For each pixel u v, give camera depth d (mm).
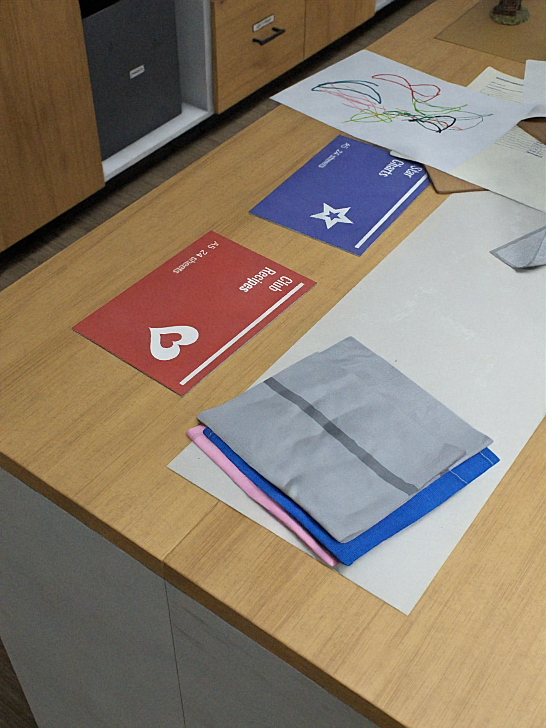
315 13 3005
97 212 2564
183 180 1062
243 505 718
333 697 636
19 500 801
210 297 903
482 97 1210
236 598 659
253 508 716
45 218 2352
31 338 859
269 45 2862
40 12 2047
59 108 2225
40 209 2322
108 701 1020
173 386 812
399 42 1341
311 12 2982
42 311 888
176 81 2677
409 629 642
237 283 920
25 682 1232
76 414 789
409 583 668
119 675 932
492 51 1323
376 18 3512
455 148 1108
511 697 607
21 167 2204
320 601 658
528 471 749
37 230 2447
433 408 789
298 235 985
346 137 1134
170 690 856
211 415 774
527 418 790
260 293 908
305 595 661
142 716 970
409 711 599
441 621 647
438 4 1445
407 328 875
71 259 949
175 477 740
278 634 638
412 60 1299
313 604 656
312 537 687
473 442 757
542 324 881
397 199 1034
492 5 1445
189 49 2671
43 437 769
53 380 819
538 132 1134
